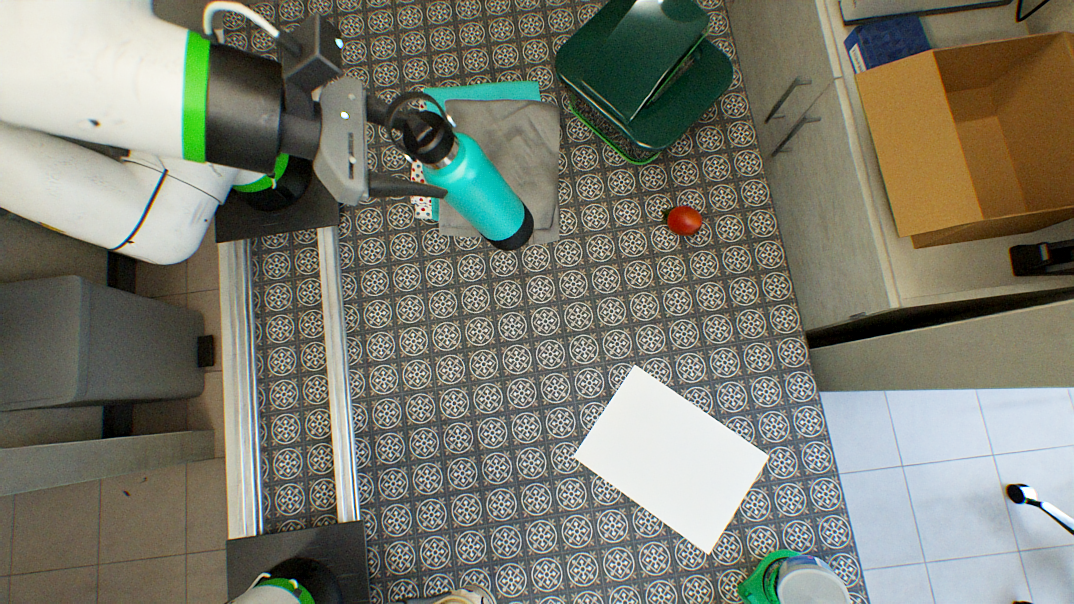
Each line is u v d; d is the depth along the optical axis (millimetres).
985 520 1496
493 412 887
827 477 851
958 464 1525
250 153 399
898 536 1496
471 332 912
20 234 1354
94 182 619
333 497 870
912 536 1495
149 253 701
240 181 821
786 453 860
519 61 1003
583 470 865
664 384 886
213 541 1554
